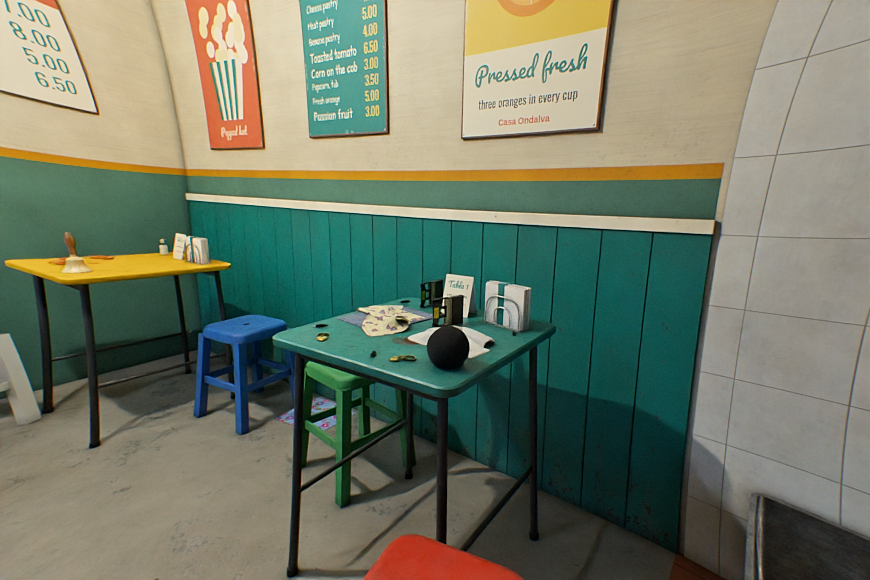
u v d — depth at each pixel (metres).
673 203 1.364
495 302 1.373
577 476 1.678
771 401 1.309
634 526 1.585
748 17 1.228
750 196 1.259
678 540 1.522
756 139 1.237
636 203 1.422
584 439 1.640
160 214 2.926
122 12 2.739
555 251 1.588
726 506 1.421
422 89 1.826
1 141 2.473
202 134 2.815
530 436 1.462
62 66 2.577
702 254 1.333
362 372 1.056
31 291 2.578
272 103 2.387
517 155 1.629
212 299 3.058
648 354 1.462
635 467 1.547
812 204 1.199
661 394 1.459
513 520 1.619
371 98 1.973
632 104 1.390
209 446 2.048
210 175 2.843
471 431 1.937
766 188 1.239
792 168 1.208
